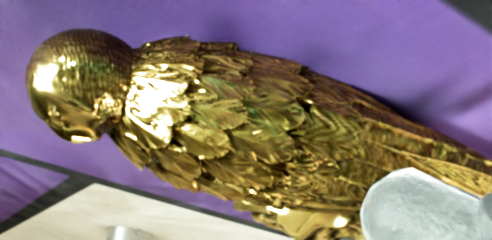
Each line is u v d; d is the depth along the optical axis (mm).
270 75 89
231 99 85
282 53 102
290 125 85
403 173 77
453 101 110
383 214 74
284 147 85
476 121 117
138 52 93
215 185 92
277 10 89
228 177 89
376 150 88
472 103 109
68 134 90
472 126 119
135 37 105
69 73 84
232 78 86
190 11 93
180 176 91
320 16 89
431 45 92
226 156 87
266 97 86
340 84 93
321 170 86
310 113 87
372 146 88
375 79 106
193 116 85
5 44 115
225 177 89
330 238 130
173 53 89
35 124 163
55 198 266
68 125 90
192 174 89
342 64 103
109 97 87
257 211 149
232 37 99
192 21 96
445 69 99
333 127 86
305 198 91
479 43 89
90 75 85
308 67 106
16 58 121
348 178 89
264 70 90
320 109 87
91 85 85
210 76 86
